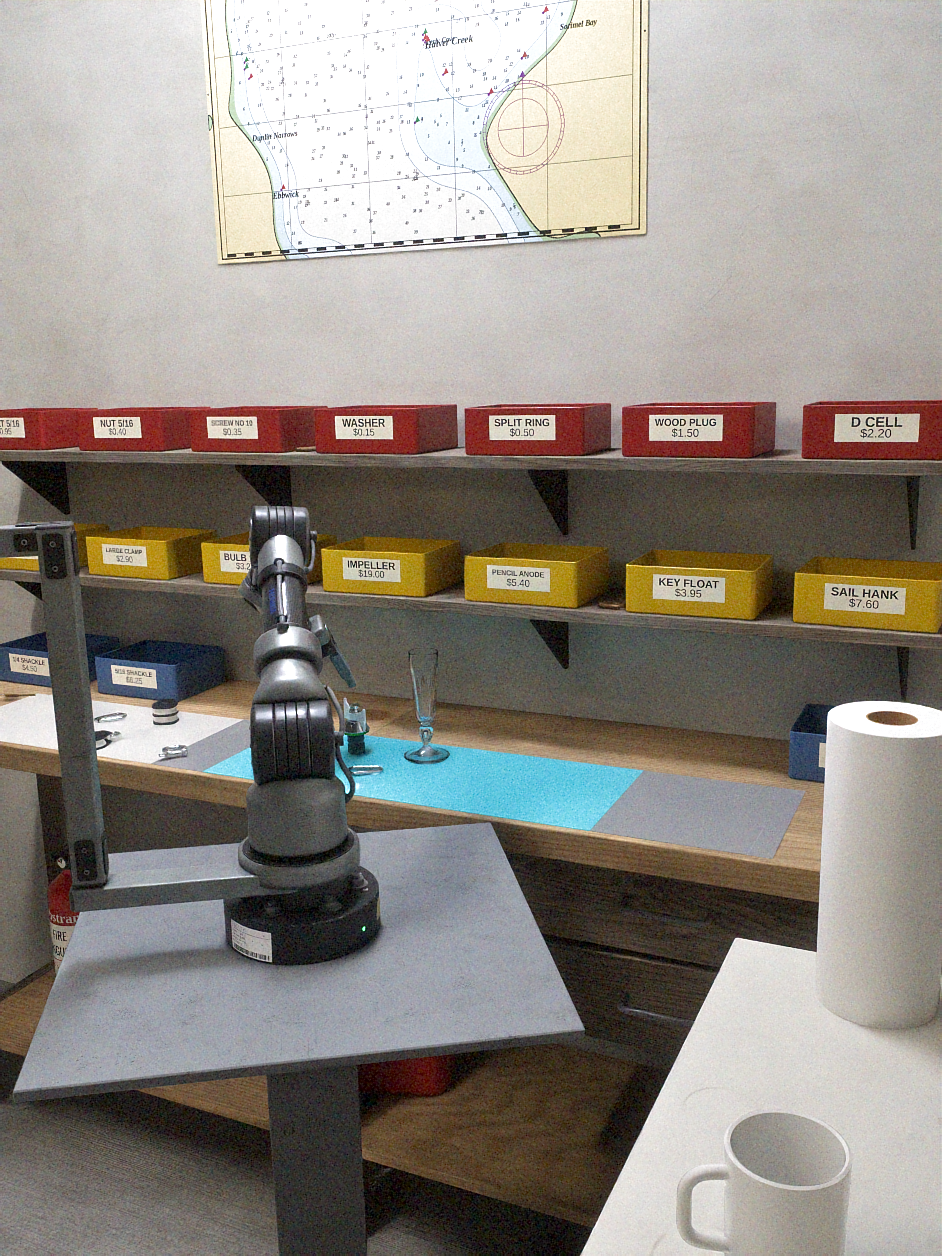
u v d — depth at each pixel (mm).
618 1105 2016
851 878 1048
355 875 1279
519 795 1711
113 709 2199
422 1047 1057
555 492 1948
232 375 2250
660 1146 911
